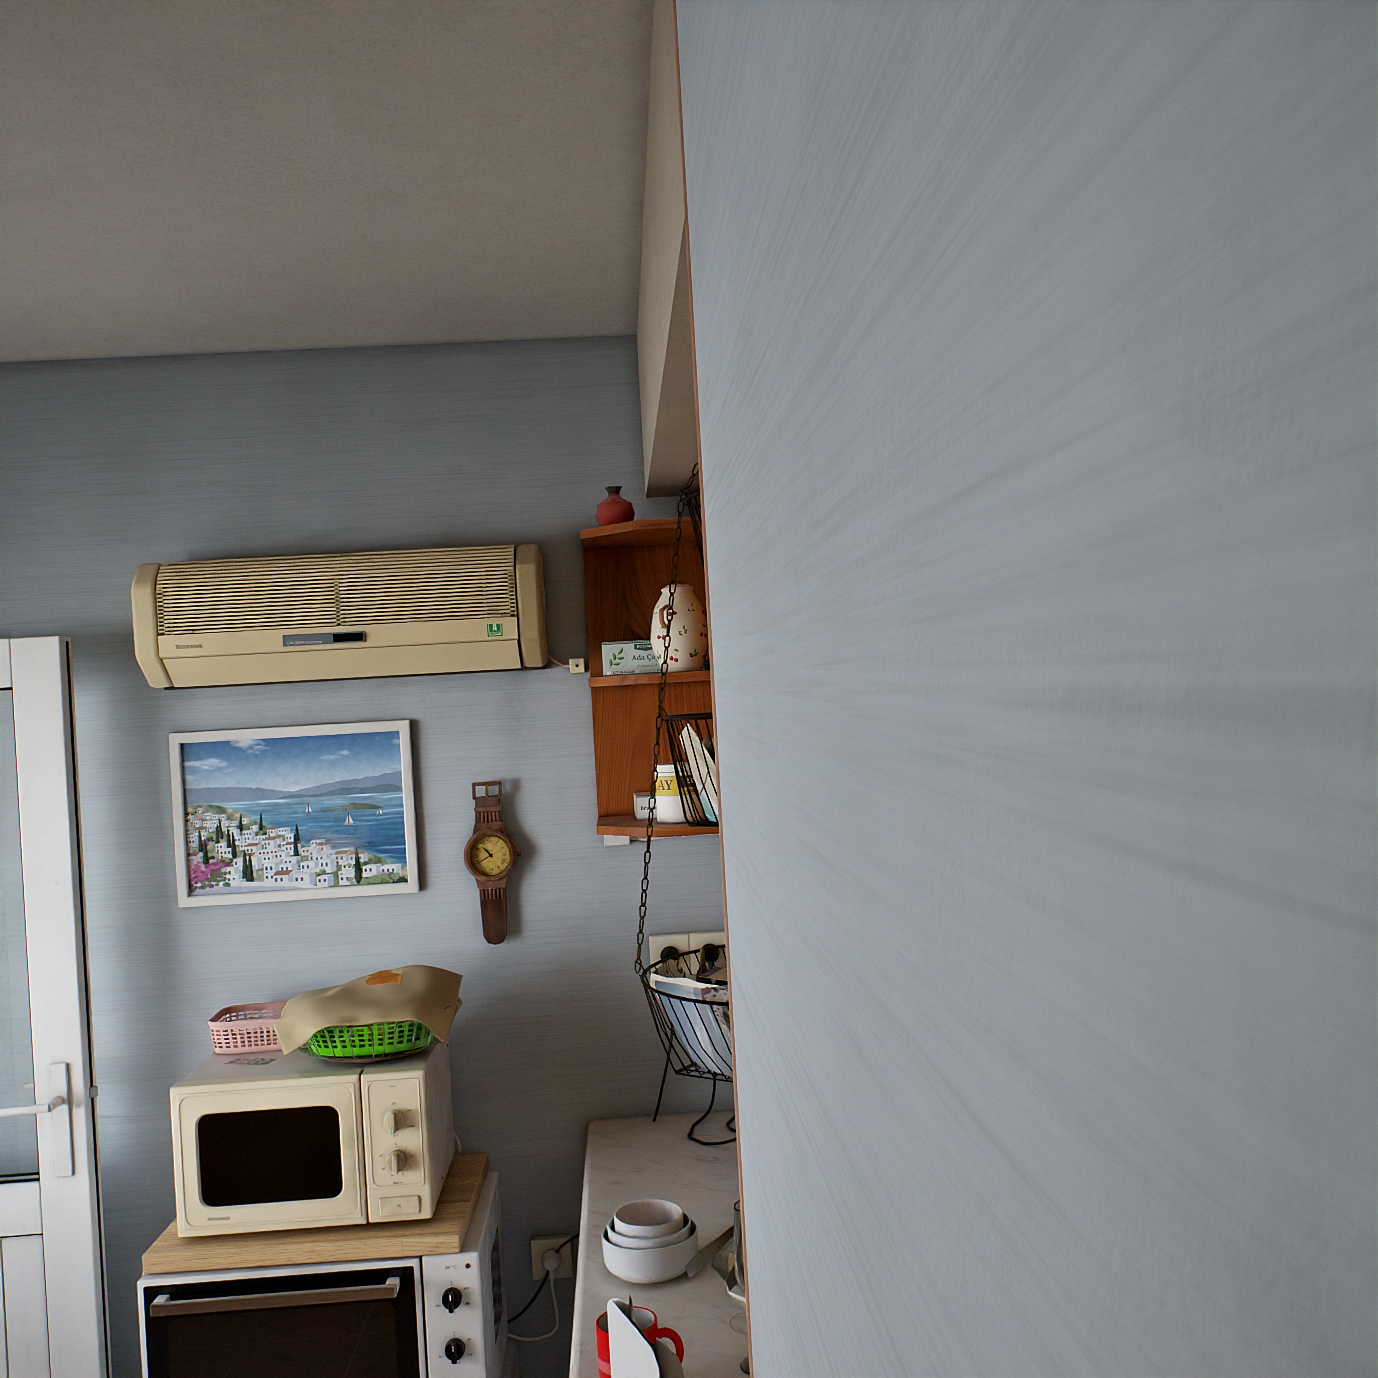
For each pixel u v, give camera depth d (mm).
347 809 2827
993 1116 226
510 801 2852
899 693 283
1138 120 144
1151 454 145
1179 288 136
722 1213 2313
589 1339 1891
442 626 2663
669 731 1276
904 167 252
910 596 268
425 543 2845
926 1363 295
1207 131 128
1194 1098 144
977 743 223
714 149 632
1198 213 131
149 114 1684
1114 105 150
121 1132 2809
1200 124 129
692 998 1231
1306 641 115
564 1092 2855
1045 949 193
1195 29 129
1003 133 191
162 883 2815
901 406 266
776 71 413
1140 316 146
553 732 2857
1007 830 209
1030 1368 213
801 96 368
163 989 2814
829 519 361
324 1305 2364
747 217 513
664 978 1259
